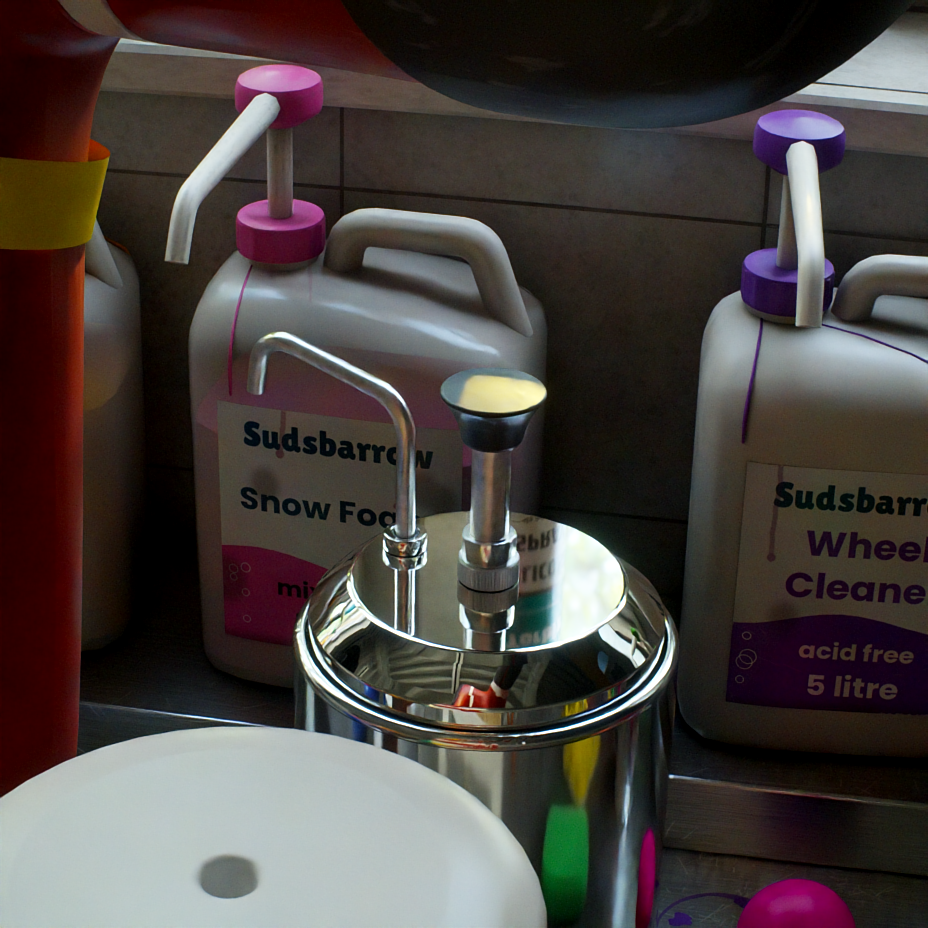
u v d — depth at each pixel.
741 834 1.253
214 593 1.295
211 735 0.315
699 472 1.211
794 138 1.142
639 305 1.338
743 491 1.190
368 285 1.229
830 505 1.184
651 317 1.340
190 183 1.090
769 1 0.401
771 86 0.425
